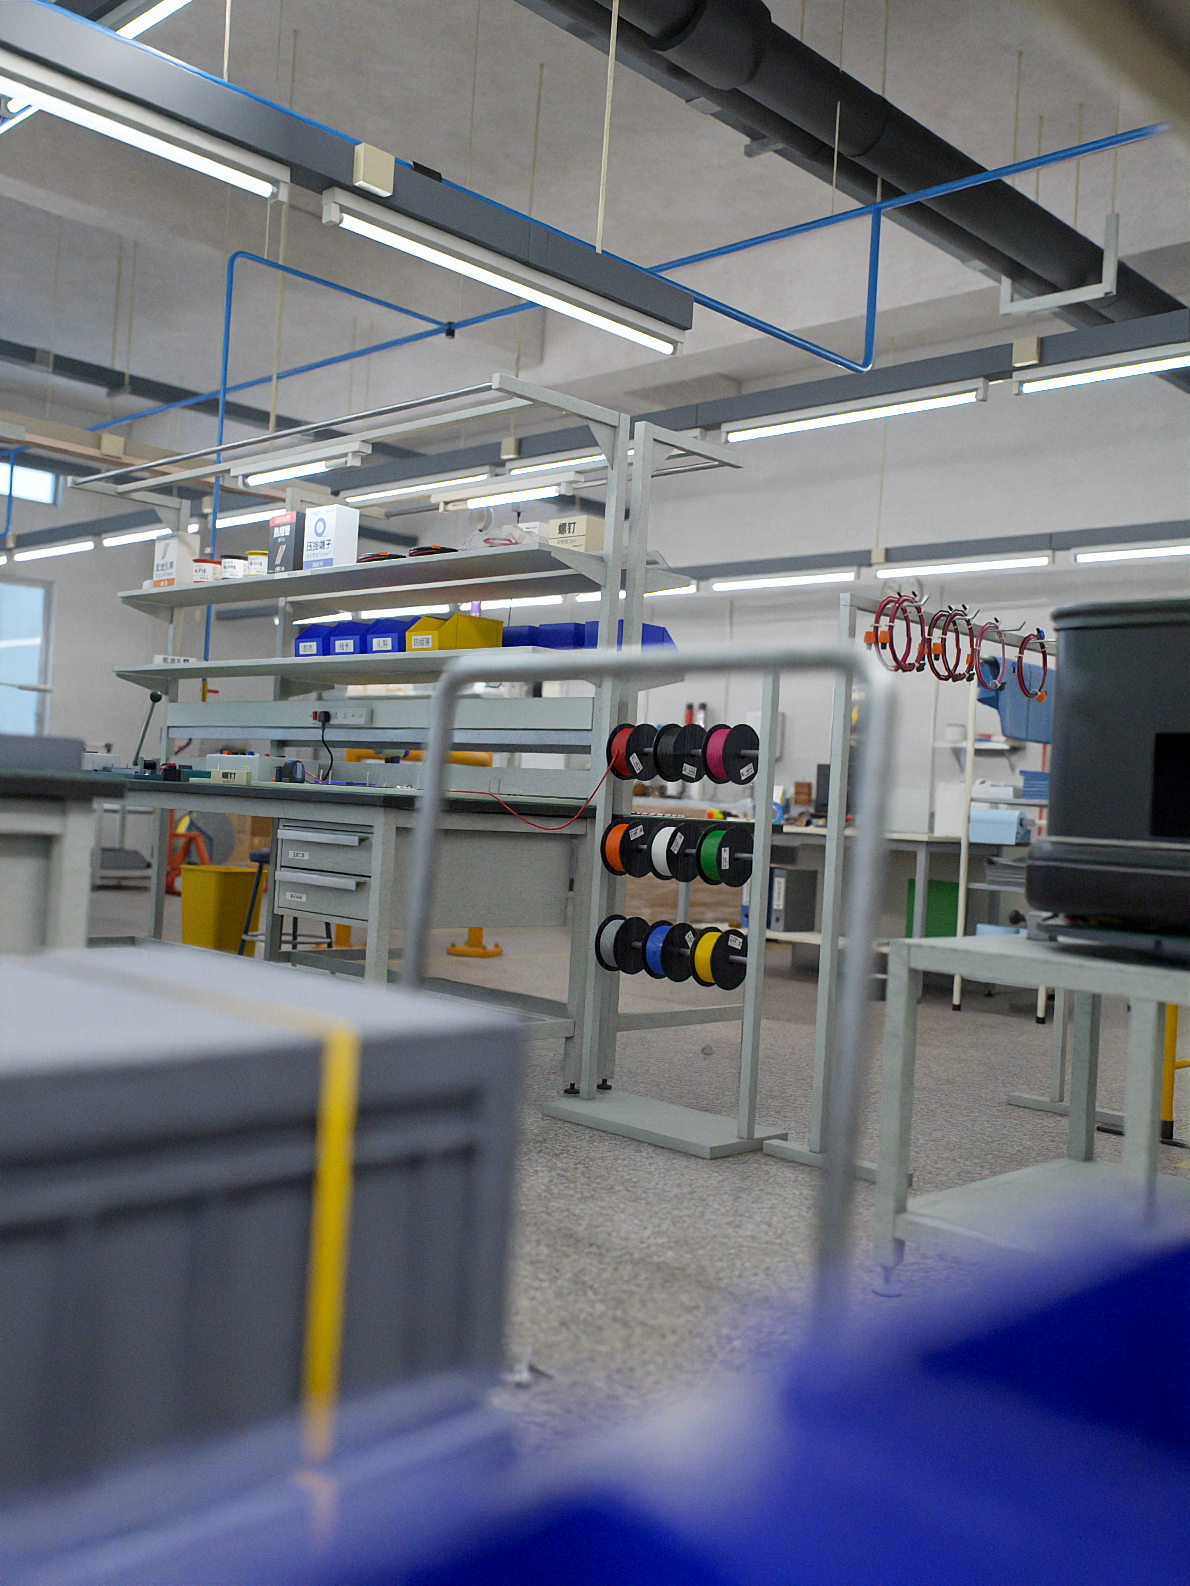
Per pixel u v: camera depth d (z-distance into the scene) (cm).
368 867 370.8
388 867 364.0
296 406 1310.3
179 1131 76.4
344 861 377.8
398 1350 87.9
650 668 124.1
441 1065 88.7
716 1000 639.4
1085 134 776.5
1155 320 500.2
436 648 430.6
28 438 621.9
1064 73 715.6
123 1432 74.6
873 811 107.3
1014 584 1066.4
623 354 1033.4
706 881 364.5
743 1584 16.5
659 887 931.2
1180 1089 480.1
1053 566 1046.1
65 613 1473.5
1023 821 624.8
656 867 374.1
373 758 736.0
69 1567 14.4
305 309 1133.3
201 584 518.5
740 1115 355.3
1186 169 760.4
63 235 1008.0
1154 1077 222.9
